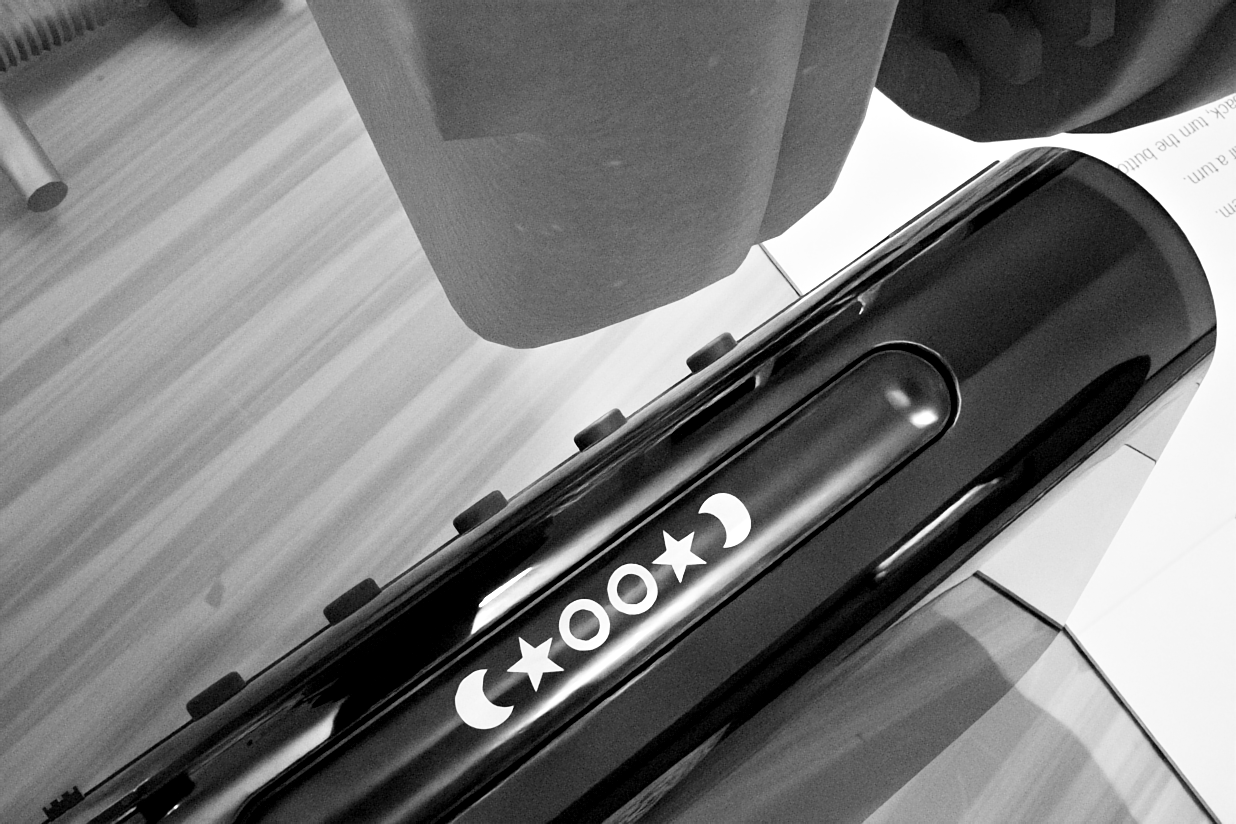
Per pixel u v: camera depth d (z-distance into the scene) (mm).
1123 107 52
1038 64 51
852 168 264
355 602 146
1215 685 233
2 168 230
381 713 126
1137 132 277
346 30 52
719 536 140
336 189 250
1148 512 244
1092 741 229
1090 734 229
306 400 234
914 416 147
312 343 238
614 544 135
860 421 147
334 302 241
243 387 233
